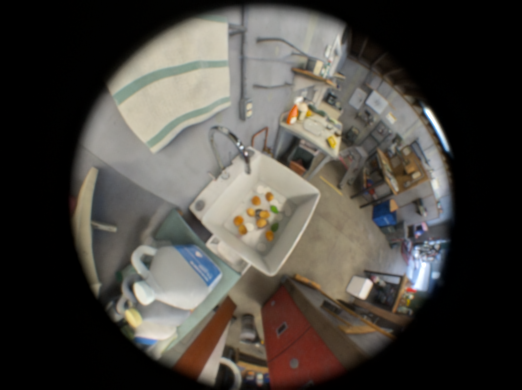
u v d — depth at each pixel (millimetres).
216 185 551
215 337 316
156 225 314
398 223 1143
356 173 1461
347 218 1468
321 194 1580
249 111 387
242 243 693
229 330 674
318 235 1334
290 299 664
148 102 61
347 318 271
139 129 78
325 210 1484
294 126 777
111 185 83
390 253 1199
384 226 1293
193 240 349
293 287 765
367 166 2172
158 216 312
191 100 135
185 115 153
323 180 1691
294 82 454
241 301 924
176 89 88
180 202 417
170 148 235
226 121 371
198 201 502
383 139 1465
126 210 151
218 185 552
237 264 1120
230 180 569
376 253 1223
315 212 1458
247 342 383
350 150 1170
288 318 465
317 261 1194
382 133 1466
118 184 105
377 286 769
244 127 502
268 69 262
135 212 191
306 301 494
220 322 505
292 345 208
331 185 1673
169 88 74
